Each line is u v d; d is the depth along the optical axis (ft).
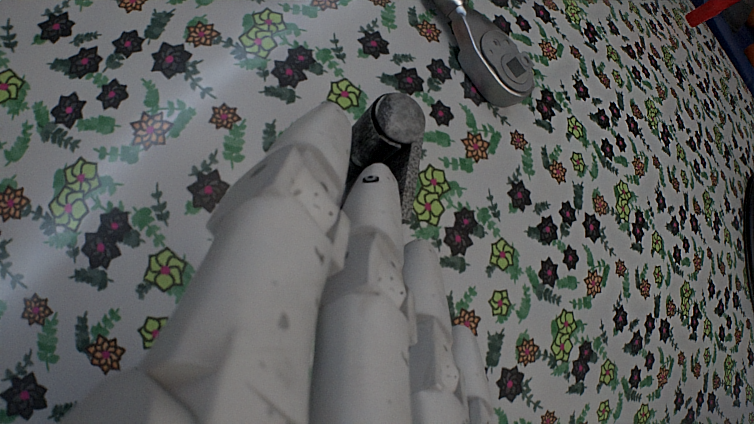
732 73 1.419
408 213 0.435
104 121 0.485
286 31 0.613
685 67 1.186
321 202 0.186
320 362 0.168
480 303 0.650
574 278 0.741
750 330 1.055
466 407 0.233
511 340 0.660
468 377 0.283
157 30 0.534
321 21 0.640
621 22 1.041
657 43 1.123
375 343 0.170
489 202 0.694
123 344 0.448
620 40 1.008
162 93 0.523
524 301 0.684
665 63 1.112
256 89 0.577
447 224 0.654
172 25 0.544
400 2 0.711
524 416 0.644
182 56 0.543
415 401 0.206
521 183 0.731
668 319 0.855
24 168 0.431
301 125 0.230
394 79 0.670
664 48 1.139
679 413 0.826
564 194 0.771
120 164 0.486
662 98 1.042
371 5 0.685
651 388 0.791
